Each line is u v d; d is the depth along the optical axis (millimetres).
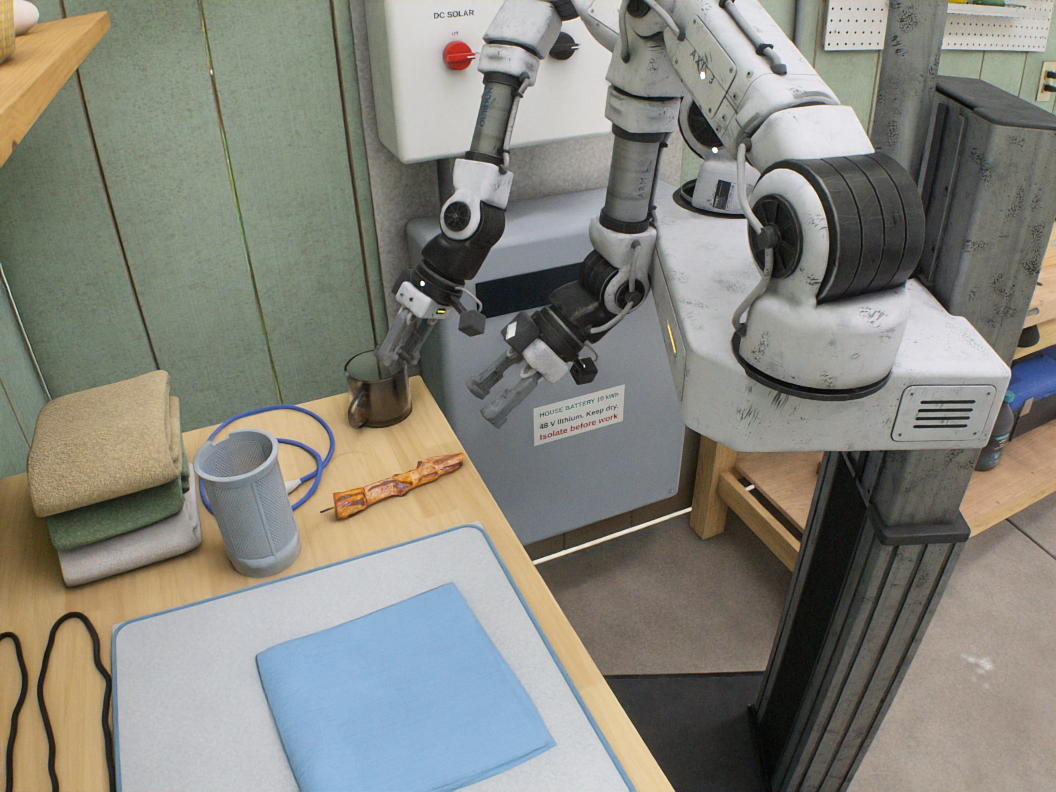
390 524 848
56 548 733
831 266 490
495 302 1322
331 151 1266
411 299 928
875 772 1456
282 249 1317
